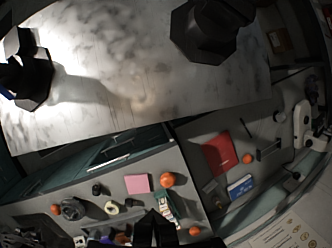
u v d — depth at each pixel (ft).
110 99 1.131
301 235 1.014
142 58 1.092
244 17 0.679
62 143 1.147
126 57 1.071
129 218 1.519
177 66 1.145
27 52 0.853
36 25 0.819
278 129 2.191
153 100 1.184
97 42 1.002
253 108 2.003
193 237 1.804
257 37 1.167
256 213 1.927
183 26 1.041
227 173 2.208
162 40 1.077
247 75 1.247
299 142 2.157
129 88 1.134
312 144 1.893
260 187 2.352
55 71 0.993
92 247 0.303
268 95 1.333
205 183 2.185
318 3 1.160
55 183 1.916
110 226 1.523
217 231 1.974
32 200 1.305
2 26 2.307
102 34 0.991
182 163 1.441
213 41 0.911
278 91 2.013
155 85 1.158
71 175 2.028
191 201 1.588
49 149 3.986
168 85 1.173
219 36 0.874
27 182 2.712
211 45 0.988
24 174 3.936
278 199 1.907
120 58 1.066
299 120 2.022
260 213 1.880
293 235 1.116
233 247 1.547
